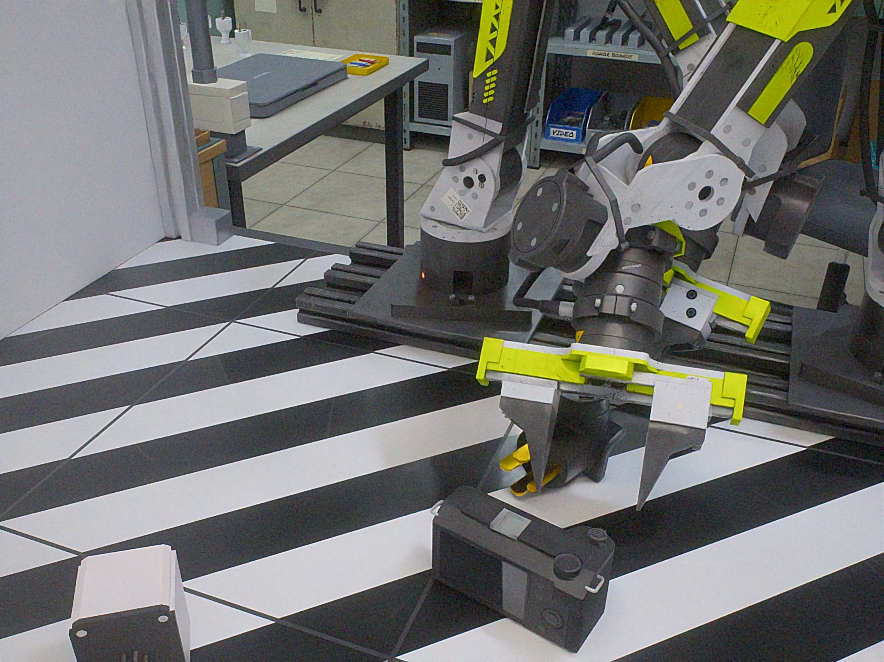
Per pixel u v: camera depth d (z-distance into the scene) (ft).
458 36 11.363
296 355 2.812
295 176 11.216
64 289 3.107
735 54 1.903
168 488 2.246
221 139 4.312
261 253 3.474
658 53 2.151
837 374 2.444
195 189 3.520
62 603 1.913
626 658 1.803
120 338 2.892
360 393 2.629
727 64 1.914
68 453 2.365
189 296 3.153
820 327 2.771
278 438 2.433
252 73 5.685
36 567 2.004
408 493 2.239
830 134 7.413
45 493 2.224
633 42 10.475
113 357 2.790
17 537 2.087
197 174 3.507
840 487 2.279
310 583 1.971
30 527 2.117
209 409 2.549
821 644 1.840
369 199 10.559
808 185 2.194
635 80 11.942
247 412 2.538
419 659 1.795
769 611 1.915
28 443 2.401
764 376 2.677
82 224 3.128
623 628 1.870
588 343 1.967
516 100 2.536
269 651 1.808
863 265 9.115
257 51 6.671
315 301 2.924
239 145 4.538
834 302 7.180
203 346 2.854
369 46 11.566
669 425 1.893
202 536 2.096
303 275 3.309
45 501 2.198
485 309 2.752
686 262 2.271
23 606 1.904
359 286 3.081
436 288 2.847
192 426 2.476
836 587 1.978
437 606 1.917
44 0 2.770
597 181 1.877
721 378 1.924
